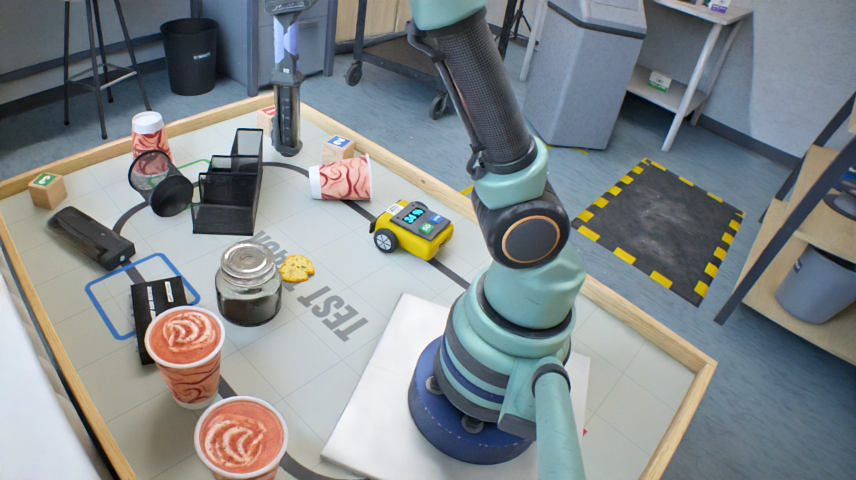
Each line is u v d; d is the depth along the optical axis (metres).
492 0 3.649
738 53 2.463
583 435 0.596
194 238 0.862
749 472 1.054
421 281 0.810
